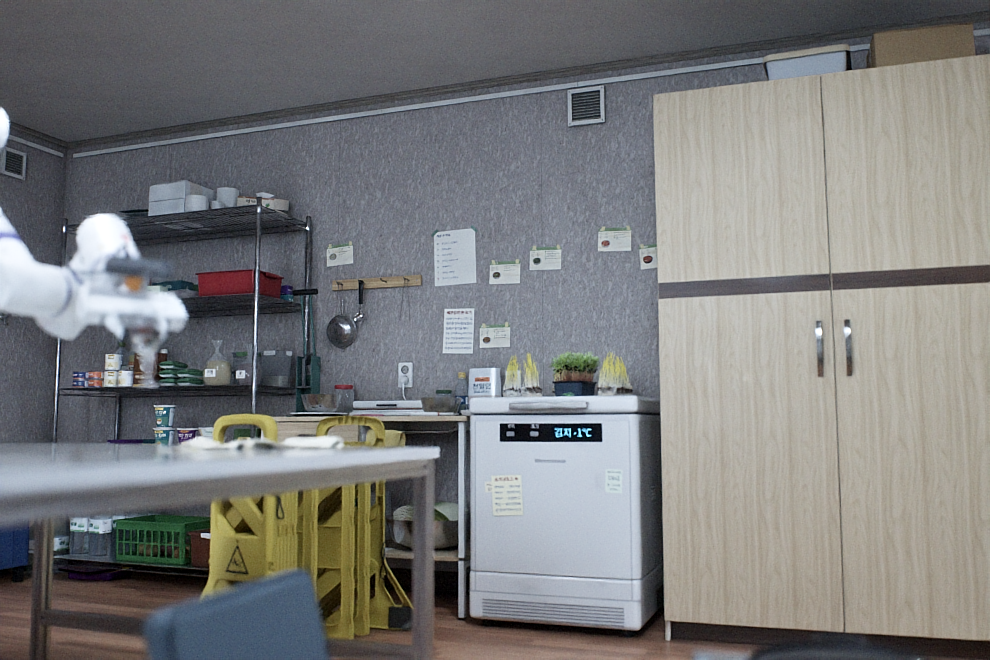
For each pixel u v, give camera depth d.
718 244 3.233
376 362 4.330
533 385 3.502
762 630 3.092
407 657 2.187
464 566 3.546
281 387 4.222
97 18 3.577
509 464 3.406
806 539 3.027
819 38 3.736
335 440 2.131
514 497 3.384
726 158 3.255
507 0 3.454
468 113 4.295
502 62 4.051
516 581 3.349
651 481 3.467
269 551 2.862
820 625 2.983
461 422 3.608
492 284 4.161
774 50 3.816
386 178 4.416
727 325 3.193
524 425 3.397
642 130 3.985
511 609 3.344
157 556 4.305
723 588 3.104
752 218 3.200
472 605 3.400
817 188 3.132
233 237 4.702
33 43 3.803
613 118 4.038
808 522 3.030
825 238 3.106
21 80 4.214
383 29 3.706
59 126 4.876
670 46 3.876
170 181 4.889
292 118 4.649
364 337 4.367
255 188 4.685
